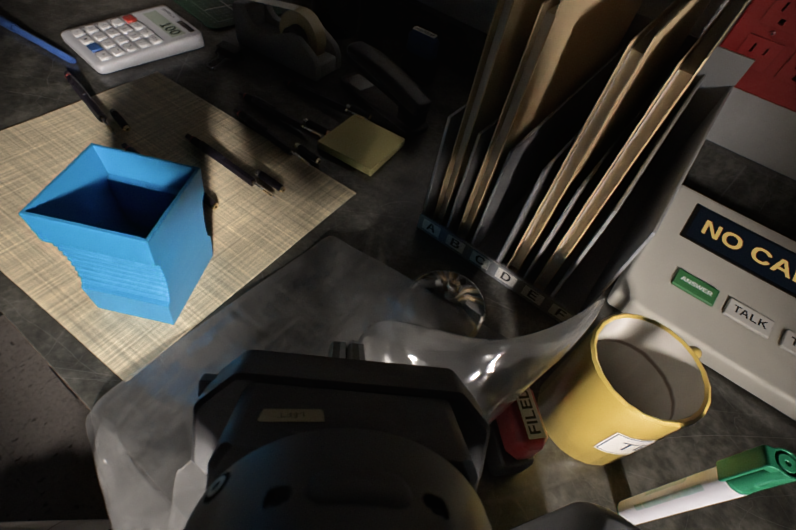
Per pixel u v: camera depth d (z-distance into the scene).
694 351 0.316
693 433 0.368
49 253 0.380
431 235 0.461
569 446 0.329
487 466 0.326
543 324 0.413
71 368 0.325
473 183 0.424
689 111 0.523
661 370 0.322
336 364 0.187
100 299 0.344
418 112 0.542
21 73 0.525
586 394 0.292
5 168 0.430
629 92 0.316
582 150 0.328
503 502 0.313
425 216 0.450
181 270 0.340
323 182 0.485
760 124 0.513
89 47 0.553
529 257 0.451
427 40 0.604
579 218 0.362
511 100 0.341
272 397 0.159
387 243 0.447
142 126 0.498
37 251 0.379
